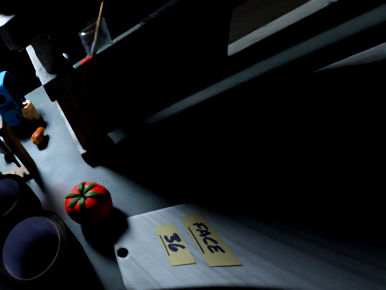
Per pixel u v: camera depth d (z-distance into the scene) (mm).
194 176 287
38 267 334
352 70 297
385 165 254
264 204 245
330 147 259
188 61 330
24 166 445
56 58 339
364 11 356
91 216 300
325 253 218
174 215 273
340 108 276
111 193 347
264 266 221
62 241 279
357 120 266
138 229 283
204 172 285
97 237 317
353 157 262
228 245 236
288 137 273
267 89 335
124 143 393
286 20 333
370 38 331
